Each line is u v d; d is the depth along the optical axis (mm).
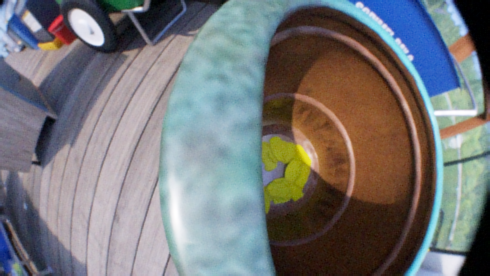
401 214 165
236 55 67
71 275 327
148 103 594
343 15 128
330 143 481
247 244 50
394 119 231
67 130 528
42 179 442
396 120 225
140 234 490
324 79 343
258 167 59
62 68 601
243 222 52
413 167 172
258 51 70
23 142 288
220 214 52
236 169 56
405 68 133
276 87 386
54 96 554
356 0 155
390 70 175
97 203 483
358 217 296
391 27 145
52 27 378
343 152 436
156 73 626
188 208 51
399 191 203
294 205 519
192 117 59
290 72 336
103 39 492
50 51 635
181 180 54
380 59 178
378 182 288
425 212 94
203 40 68
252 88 64
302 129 546
